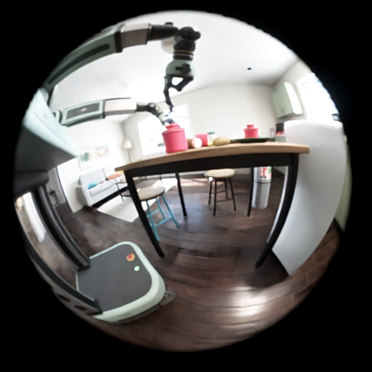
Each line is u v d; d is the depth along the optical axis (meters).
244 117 2.032
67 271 0.296
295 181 0.224
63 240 0.242
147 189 0.998
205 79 1.621
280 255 0.355
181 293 0.394
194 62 1.021
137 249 0.527
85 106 0.263
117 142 3.200
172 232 0.985
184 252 0.729
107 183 2.120
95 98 1.231
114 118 2.682
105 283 0.258
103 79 0.836
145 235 0.982
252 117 1.946
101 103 0.311
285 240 0.346
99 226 1.168
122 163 3.462
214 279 0.454
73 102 0.859
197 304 0.304
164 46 0.349
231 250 0.641
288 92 0.687
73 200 1.724
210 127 2.458
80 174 1.976
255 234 0.698
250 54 0.496
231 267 0.504
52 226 0.202
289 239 0.314
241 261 0.519
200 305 0.294
